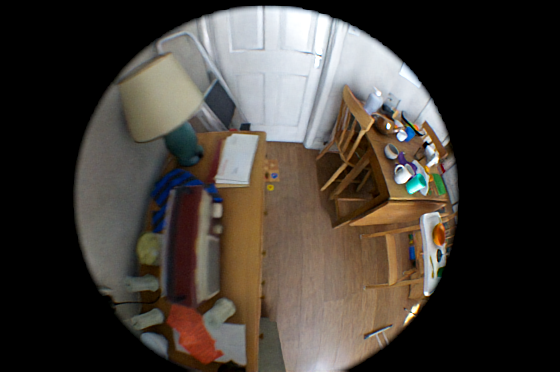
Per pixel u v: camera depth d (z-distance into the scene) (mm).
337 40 509
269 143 1601
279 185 1389
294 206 1306
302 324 895
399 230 786
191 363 228
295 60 764
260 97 1102
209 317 240
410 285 901
